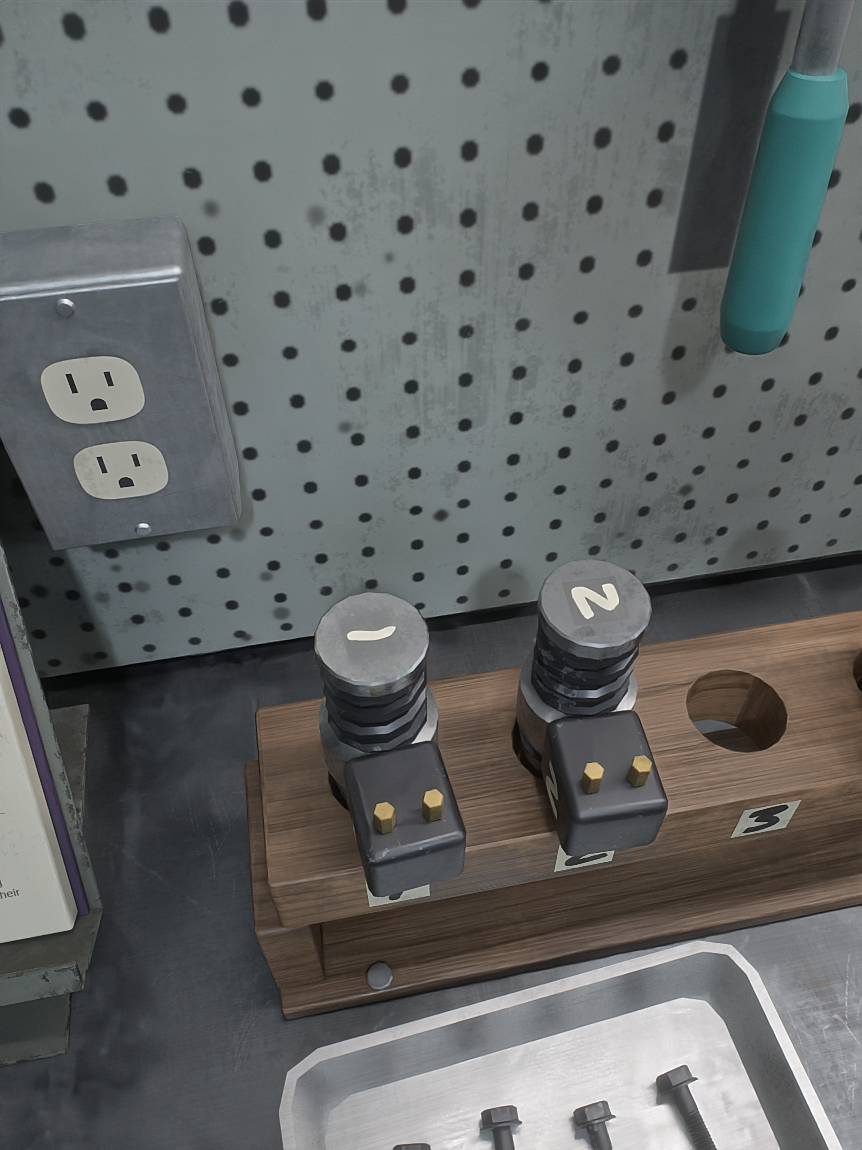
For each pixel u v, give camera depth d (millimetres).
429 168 348
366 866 300
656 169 365
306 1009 414
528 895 445
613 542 527
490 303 396
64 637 500
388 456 449
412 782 311
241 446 427
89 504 379
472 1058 406
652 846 377
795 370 457
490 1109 380
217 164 332
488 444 455
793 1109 377
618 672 313
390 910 441
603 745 319
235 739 518
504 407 440
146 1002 427
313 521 471
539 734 342
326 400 417
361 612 304
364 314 389
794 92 295
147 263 317
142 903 457
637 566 548
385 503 471
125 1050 414
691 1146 383
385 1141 386
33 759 391
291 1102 372
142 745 516
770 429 484
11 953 405
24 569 458
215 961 439
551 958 427
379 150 339
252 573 491
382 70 319
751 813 370
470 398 432
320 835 354
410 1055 396
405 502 473
